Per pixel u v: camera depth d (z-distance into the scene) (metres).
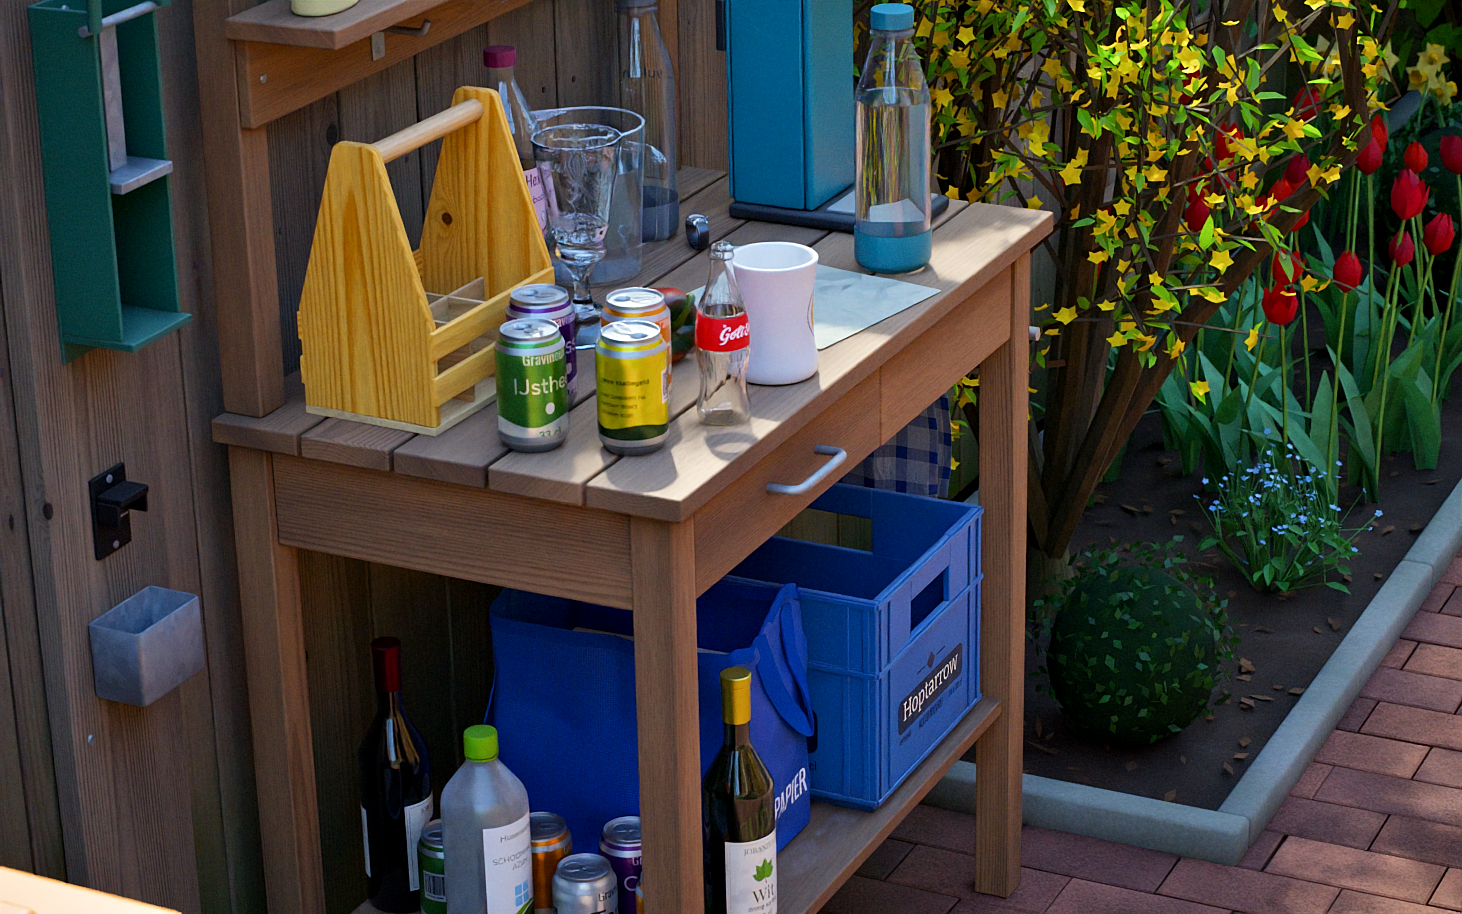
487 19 3.398
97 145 2.827
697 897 3.161
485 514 3.088
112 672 3.033
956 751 3.779
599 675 3.457
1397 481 5.130
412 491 3.117
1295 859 4.068
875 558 3.855
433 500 3.110
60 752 3.051
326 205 3.073
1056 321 4.229
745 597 3.540
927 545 3.817
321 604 3.457
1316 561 4.858
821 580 3.900
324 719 3.498
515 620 3.470
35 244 2.872
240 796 3.370
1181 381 5.288
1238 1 4.026
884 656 3.573
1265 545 4.743
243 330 3.130
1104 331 4.638
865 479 3.965
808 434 3.242
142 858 3.169
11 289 2.877
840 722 3.603
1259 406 4.996
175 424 3.163
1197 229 5.177
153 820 3.176
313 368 3.149
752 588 3.533
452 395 3.113
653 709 3.068
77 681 3.029
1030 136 4.227
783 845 3.553
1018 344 3.731
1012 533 3.812
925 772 3.725
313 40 2.957
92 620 3.036
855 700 3.584
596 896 3.282
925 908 3.980
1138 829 4.106
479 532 3.098
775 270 3.161
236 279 3.112
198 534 3.232
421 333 3.071
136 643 3.007
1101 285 4.634
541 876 3.374
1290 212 4.388
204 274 3.170
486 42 3.586
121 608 3.069
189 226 3.135
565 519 3.048
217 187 3.084
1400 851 4.080
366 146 3.029
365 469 3.133
